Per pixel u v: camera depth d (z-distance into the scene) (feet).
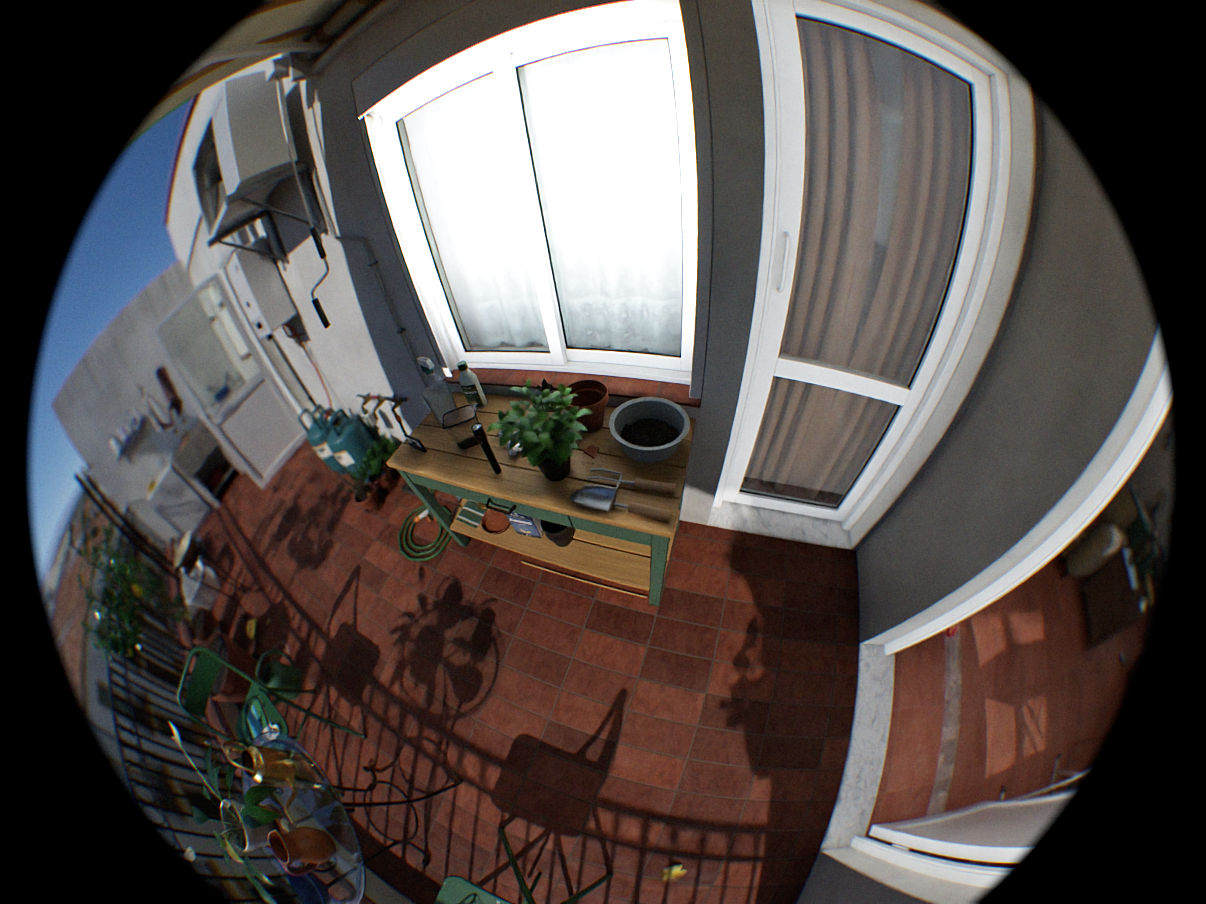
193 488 6.160
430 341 3.987
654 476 3.055
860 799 1.831
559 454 2.678
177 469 4.991
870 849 1.022
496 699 3.613
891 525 3.427
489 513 4.868
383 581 4.922
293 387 7.815
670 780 2.730
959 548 1.936
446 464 3.479
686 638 3.986
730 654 3.738
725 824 2.175
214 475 7.282
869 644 3.322
